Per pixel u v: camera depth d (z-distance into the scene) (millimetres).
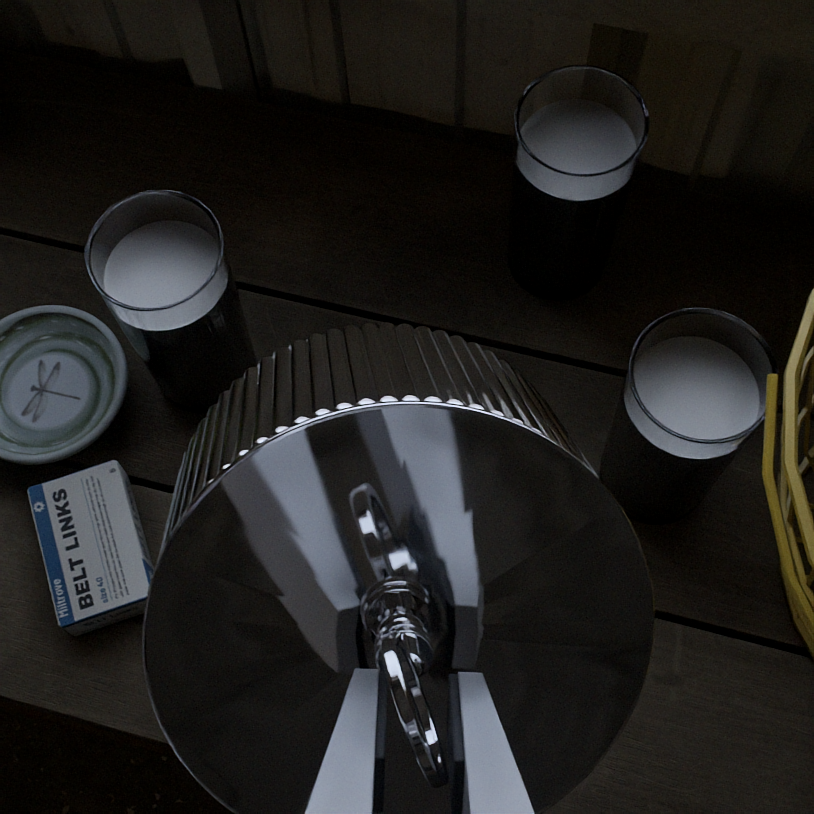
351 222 709
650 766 583
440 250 699
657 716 592
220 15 702
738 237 695
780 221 698
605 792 579
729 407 536
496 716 228
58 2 751
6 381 667
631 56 654
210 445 265
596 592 252
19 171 732
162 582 241
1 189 727
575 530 247
